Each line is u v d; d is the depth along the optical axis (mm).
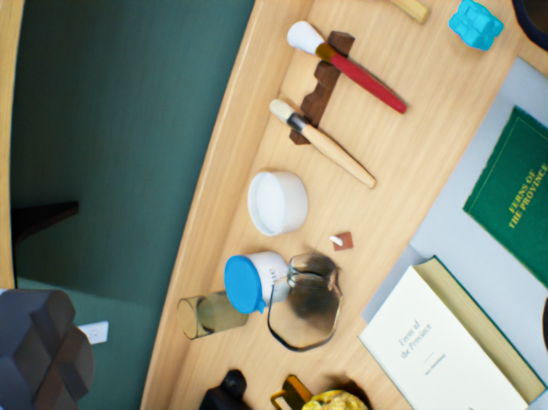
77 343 69
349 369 743
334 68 676
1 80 364
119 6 589
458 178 555
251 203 829
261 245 893
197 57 715
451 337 523
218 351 1074
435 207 587
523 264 493
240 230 942
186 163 846
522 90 471
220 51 729
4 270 499
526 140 474
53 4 533
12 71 366
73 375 66
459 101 543
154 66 685
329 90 701
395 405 670
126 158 768
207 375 1137
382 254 669
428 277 566
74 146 696
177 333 1126
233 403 982
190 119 787
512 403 457
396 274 648
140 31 633
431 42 561
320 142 696
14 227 670
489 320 533
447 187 570
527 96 467
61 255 820
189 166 854
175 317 1077
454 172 559
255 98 786
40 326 61
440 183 581
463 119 542
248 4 696
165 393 1307
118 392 1239
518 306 502
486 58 504
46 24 546
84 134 693
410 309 569
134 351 1144
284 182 763
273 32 715
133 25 621
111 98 680
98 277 909
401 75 606
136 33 632
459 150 553
